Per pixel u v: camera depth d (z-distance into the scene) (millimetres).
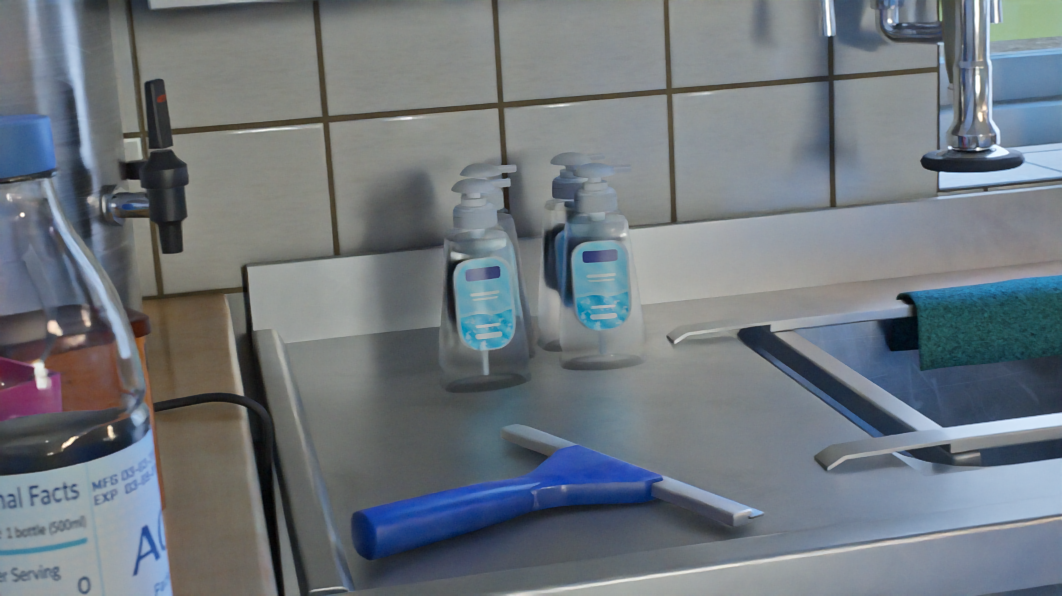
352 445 1220
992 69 1896
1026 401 1585
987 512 981
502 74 1531
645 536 1015
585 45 1541
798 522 1023
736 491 1082
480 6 1512
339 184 1520
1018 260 1663
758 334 1508
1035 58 1904
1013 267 1652
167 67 1466
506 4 1517
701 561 934
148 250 1497
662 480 1072
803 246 1611
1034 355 1495
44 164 626
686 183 1590
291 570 1527
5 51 1147
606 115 1559
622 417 1249
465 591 912
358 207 1529
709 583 933
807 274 1619
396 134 1521
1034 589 1129
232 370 1254
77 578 627
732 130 1588
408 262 1532
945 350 1483
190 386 1216
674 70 1564
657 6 1547
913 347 1541
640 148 1573
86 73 1209
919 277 1634
